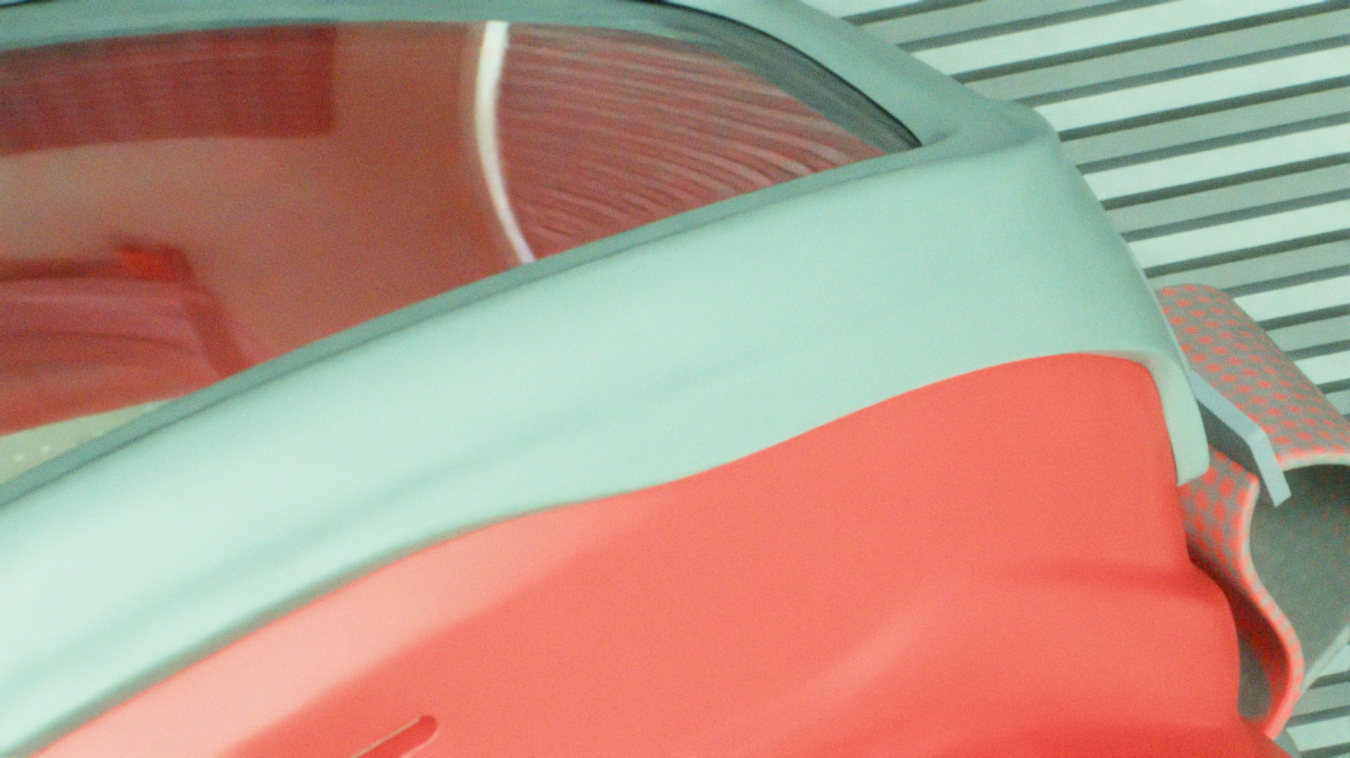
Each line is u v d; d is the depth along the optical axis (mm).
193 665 137
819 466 151
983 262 153
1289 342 305
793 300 147
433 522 139
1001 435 158
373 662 140
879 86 166
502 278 144
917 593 158
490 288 144
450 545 142
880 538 155
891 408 152
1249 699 194
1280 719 192
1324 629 193
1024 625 163
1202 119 300
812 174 152
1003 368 157
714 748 152
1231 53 299
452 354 141
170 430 137
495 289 144
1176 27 298
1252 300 304
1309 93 300
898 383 150
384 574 140
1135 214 302
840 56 170
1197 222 302
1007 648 163
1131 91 299
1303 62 300
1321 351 305
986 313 153
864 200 150
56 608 134
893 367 150
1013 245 155
